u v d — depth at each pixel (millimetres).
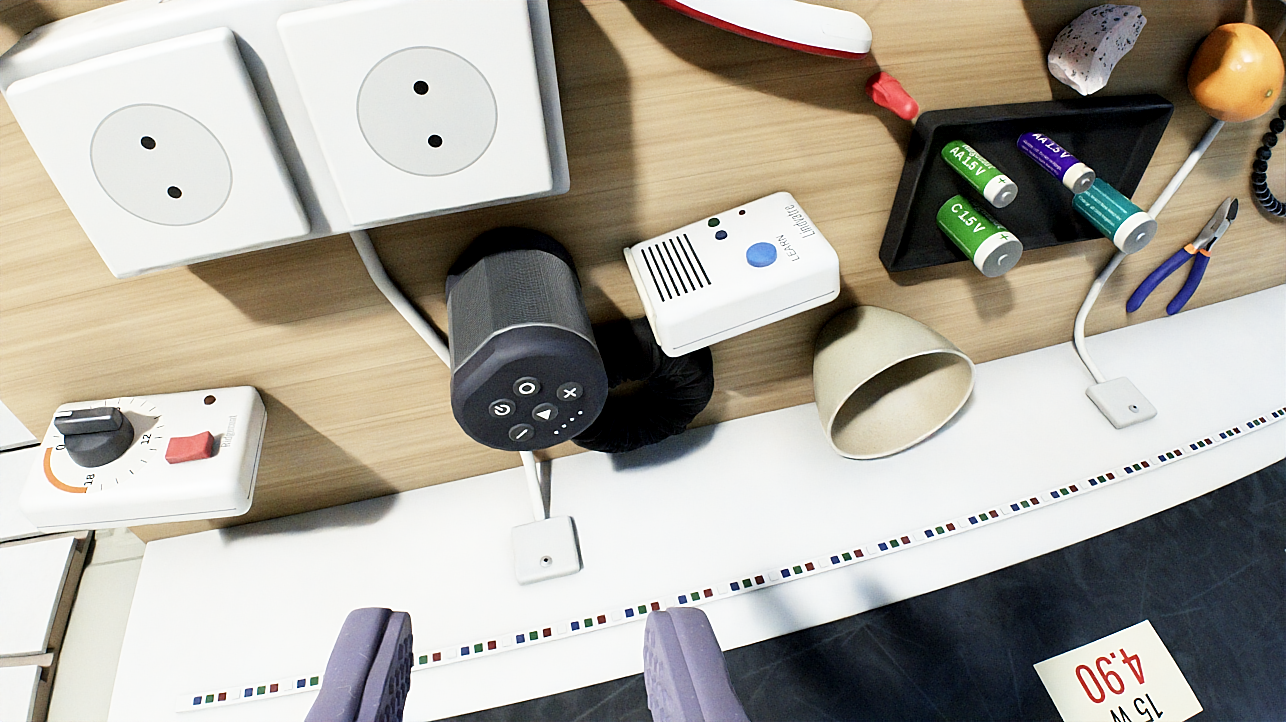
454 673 370
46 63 198
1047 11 314
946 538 410
